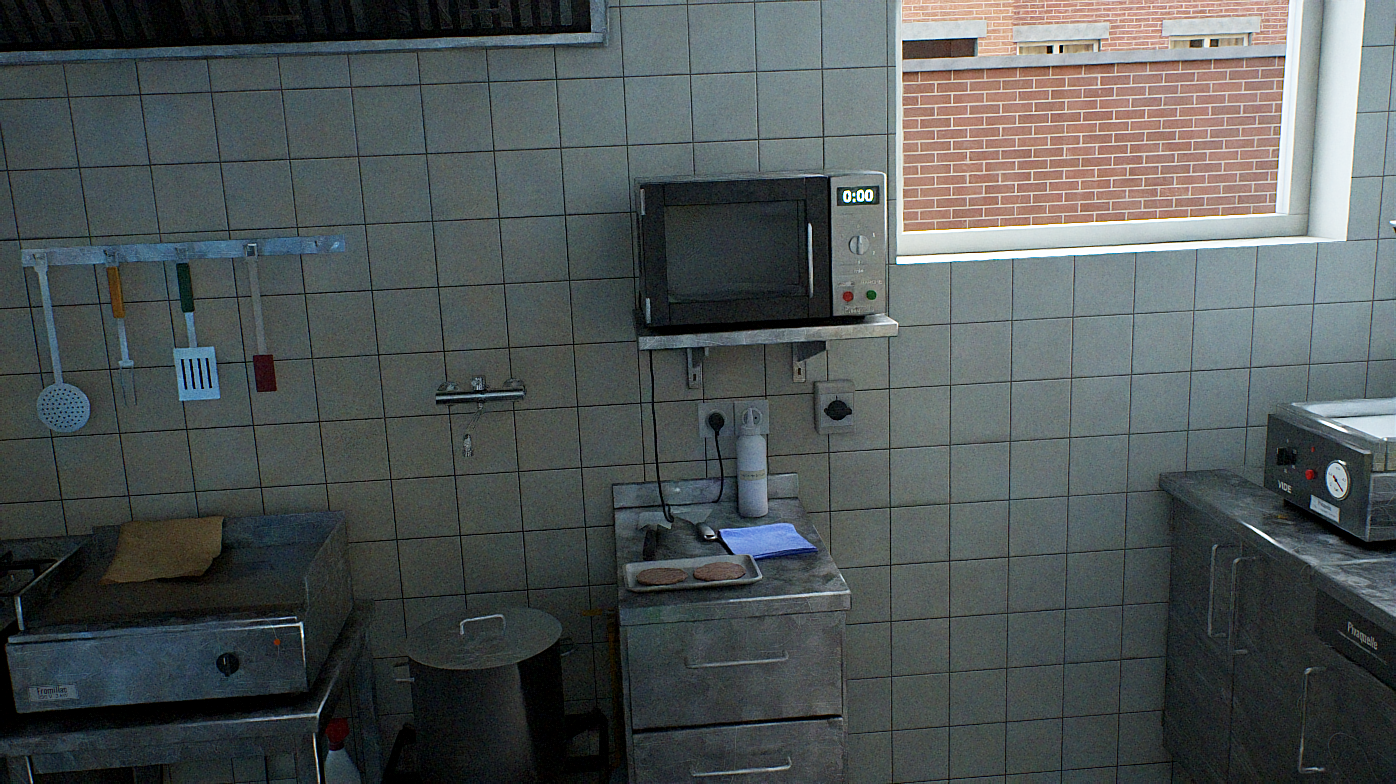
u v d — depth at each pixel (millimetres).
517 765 2503
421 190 2732
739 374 2883
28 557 2791
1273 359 2985
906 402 2932
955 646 3080
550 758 2562
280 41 2561
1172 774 3210
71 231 2690
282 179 2703
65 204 2677
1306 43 2985
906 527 3001
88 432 2787
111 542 2710
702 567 2456
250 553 2694
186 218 2704
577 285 2806
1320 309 2967
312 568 2430
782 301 2437
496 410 2854
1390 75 2857
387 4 2519
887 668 3078
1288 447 2656
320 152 2697
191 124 2663
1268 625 2616
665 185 2369
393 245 2753
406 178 2724
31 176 2659
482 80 2692
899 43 2905
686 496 2908
